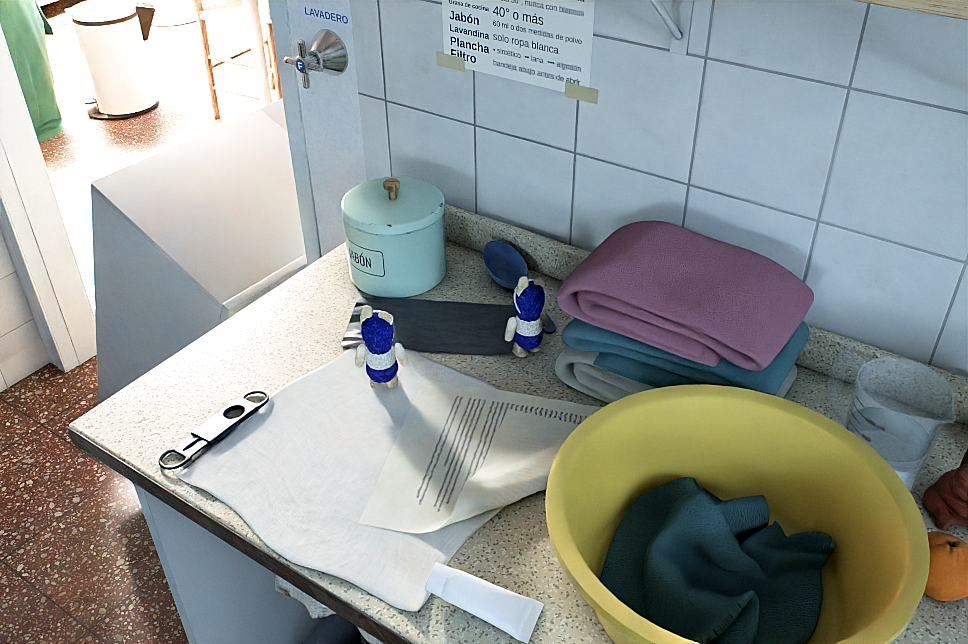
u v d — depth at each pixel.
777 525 0.805
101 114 3.786
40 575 1.884
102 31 3.572
